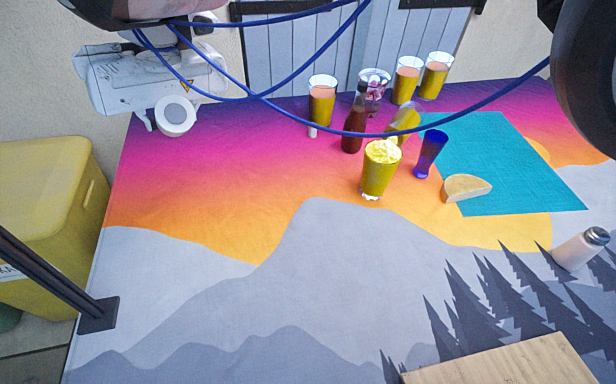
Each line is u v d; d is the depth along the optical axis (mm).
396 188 806
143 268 625
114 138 1175
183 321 559
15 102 998
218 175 811
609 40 92
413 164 872
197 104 510
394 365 525
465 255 677
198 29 413
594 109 104
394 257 667
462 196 771
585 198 810
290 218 726
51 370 1110
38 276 423
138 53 460
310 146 906
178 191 768
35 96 998
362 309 587
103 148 1196
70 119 1081
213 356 523
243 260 647
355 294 607
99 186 1076
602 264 676
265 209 741
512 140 965
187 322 558
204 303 583
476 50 1247
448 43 1196
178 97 415
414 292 615
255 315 572
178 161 840
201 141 901
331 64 1151
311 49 1091
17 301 1024
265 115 1002
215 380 499
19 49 892
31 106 1018
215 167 831
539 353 534
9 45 880
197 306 578
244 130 945
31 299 1034
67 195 858
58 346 1166
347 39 1093
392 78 1259
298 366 518
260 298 594
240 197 763
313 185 801
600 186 843
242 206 744
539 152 932
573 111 112
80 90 1016
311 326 562
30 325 1211
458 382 500
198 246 665
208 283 610
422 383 497
